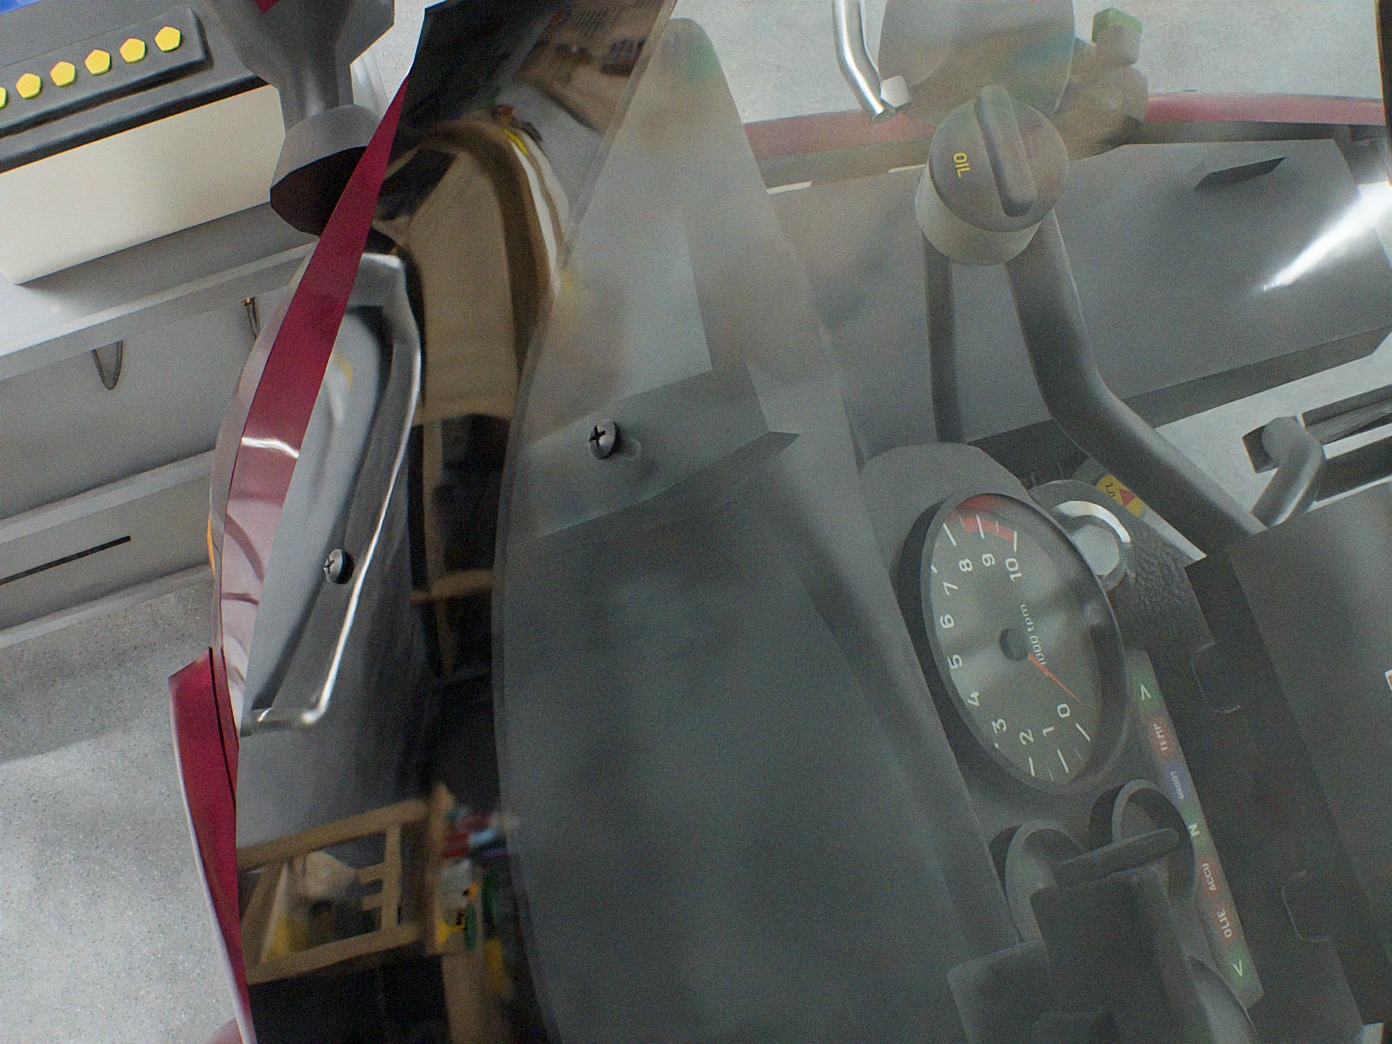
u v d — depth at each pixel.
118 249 1.042
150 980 1.706
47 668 1.761
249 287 1.042
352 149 0.628
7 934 1.708
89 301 1.039
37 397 1.343
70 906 1.717
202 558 1.636
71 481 1.332
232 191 1.023
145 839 1.732
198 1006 1.703
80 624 1.771
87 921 1.714
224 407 1.347
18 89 0.892
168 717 1.757
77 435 1.339
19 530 1.321
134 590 1.606
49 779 1.740
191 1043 1.695
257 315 1.358
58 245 1.009
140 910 1.719
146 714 1.756
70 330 1.012
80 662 1.764
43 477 1.332
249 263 1.024
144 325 1.041
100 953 1.709
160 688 1.762
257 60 0.673
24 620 1.619
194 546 1.638
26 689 1.756
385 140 0.591
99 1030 1.694
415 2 1.913
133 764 1.746
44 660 1.763
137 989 1.704
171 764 1.748
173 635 1.772
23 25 0.907
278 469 0.636
